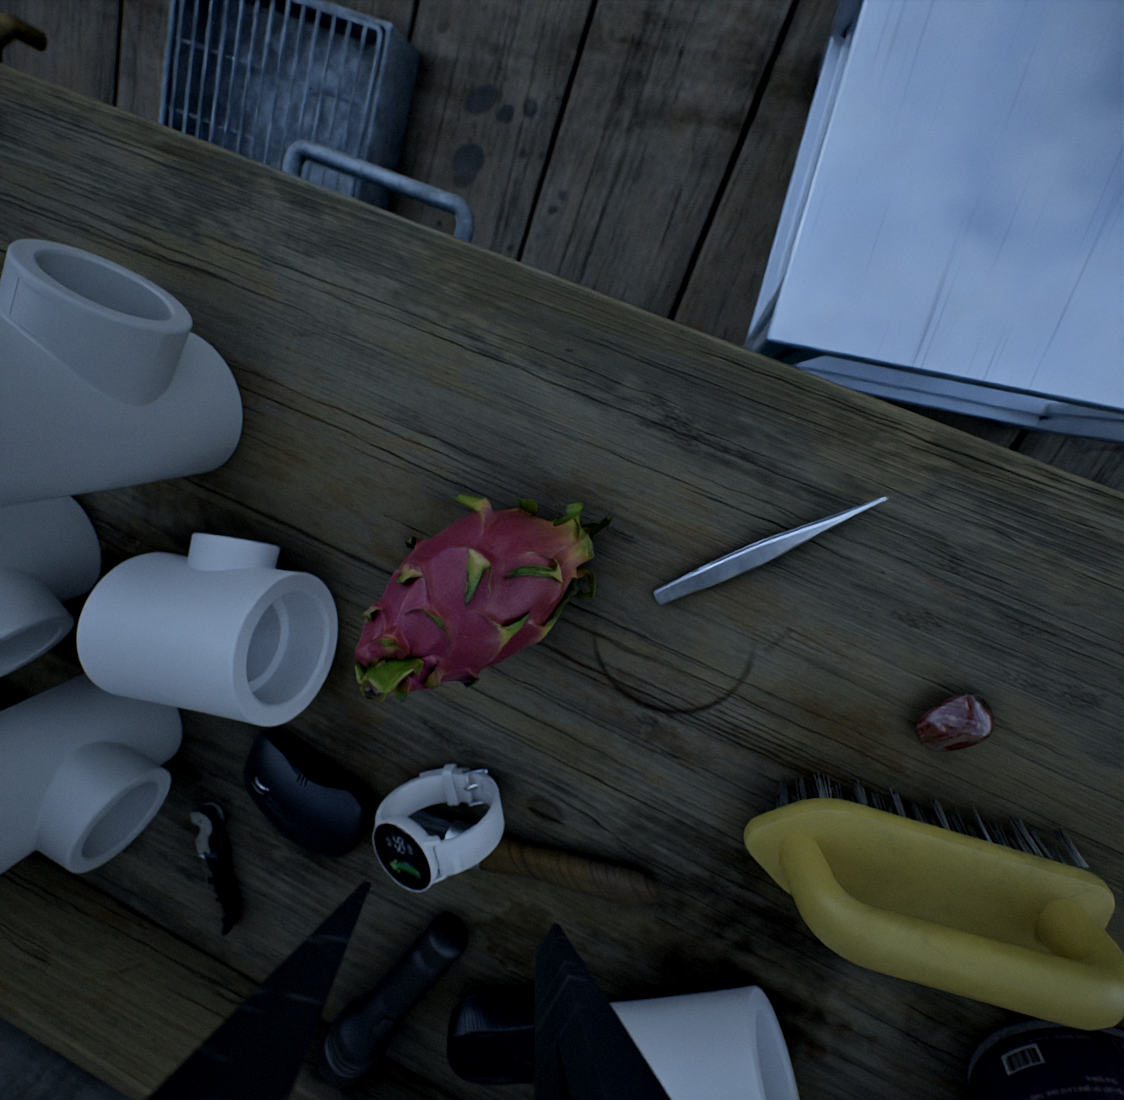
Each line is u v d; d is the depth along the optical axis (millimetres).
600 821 364
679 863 358
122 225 333
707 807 343
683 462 293
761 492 288
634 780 350
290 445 345
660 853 359
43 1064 444
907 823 283
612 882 352
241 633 292
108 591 314
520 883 393
